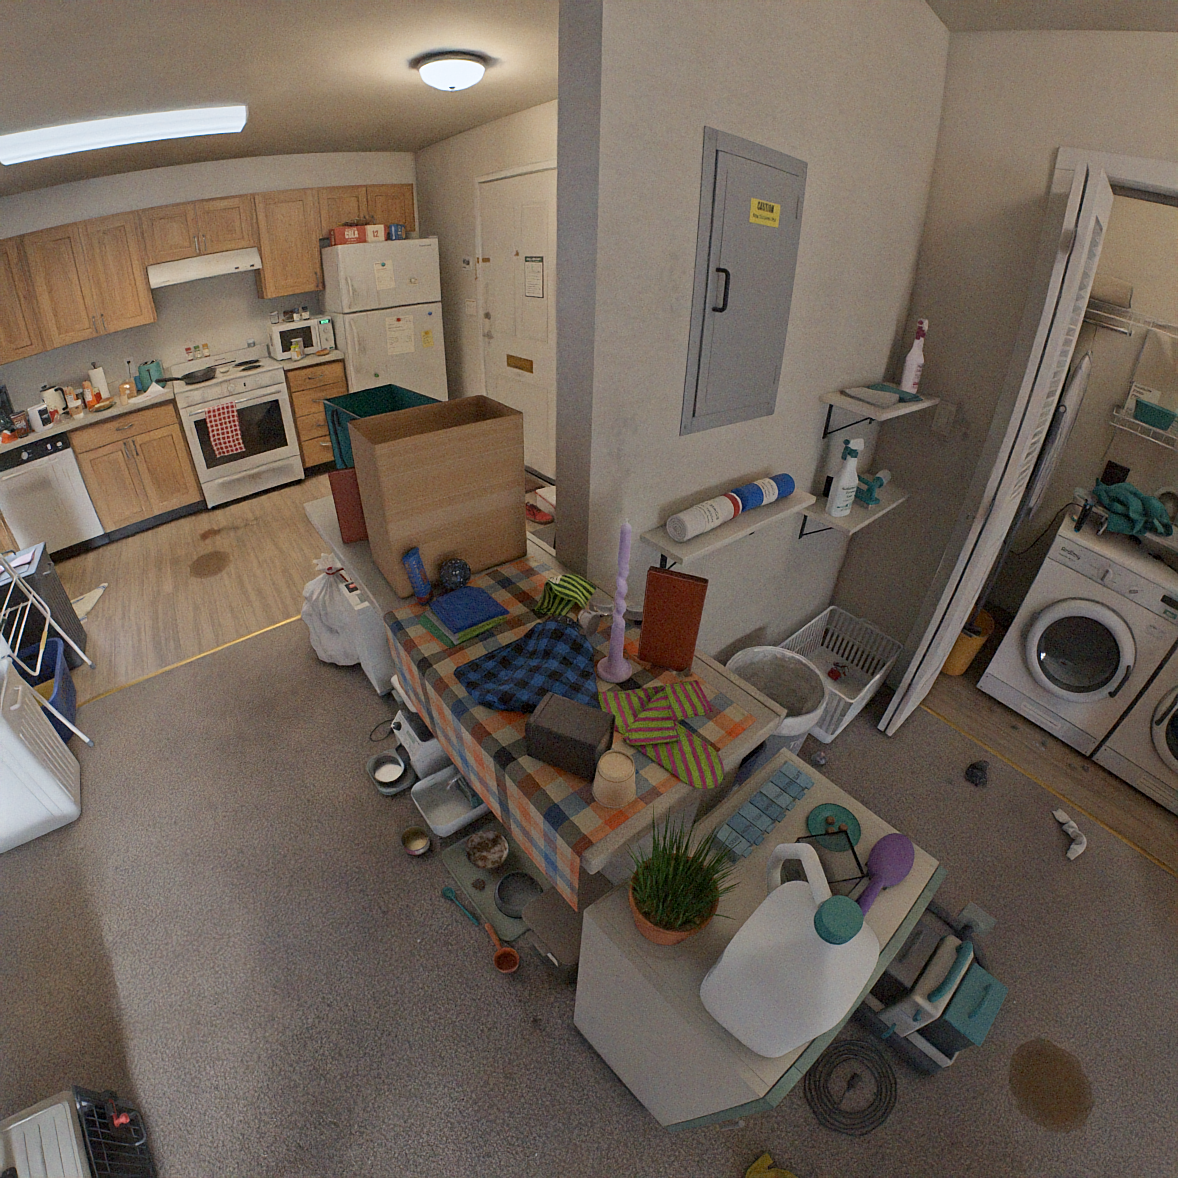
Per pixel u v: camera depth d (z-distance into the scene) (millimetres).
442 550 1091
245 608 2560
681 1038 584
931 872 686
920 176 1255
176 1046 981
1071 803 1576
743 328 1075
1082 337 1744
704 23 652
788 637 2143
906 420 1738
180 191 2736
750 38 712
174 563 2919
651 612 880
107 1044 936
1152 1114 714
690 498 1257
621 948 630
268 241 3066
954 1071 951
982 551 1420
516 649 944
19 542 2653
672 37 641
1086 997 1016
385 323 3543
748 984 455
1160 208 1267
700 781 735
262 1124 874
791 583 1895
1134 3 586
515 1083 1028
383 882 1464
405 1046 1084
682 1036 578
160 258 2682
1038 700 1872
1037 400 1143
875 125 1026
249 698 2054
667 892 600
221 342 3460
